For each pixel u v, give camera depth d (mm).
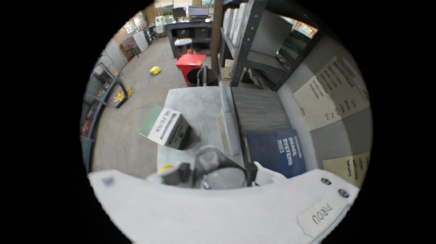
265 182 68
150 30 2007
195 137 278
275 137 292
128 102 1160
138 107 1170
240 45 207
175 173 66
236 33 250
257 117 346
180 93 332
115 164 745
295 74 290
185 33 1319
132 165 839
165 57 1835
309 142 270
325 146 199
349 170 101
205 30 1380
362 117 73
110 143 820
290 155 276
